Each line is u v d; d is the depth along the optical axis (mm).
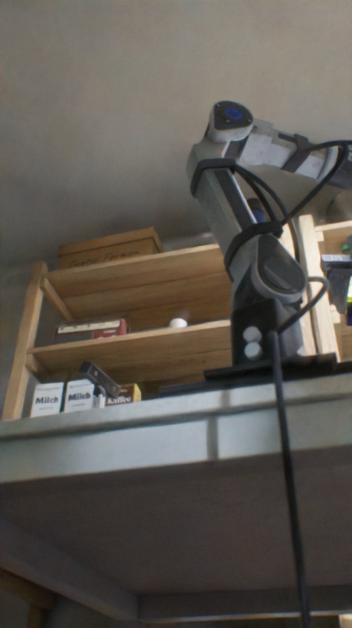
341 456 517
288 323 558
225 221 720
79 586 978
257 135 829
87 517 806
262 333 592
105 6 1787
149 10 1796
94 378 1226
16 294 2652
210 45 1885
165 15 1806
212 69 1952
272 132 841
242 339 602
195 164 780
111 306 2219
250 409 544
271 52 1903
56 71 1958
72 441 578
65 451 574
